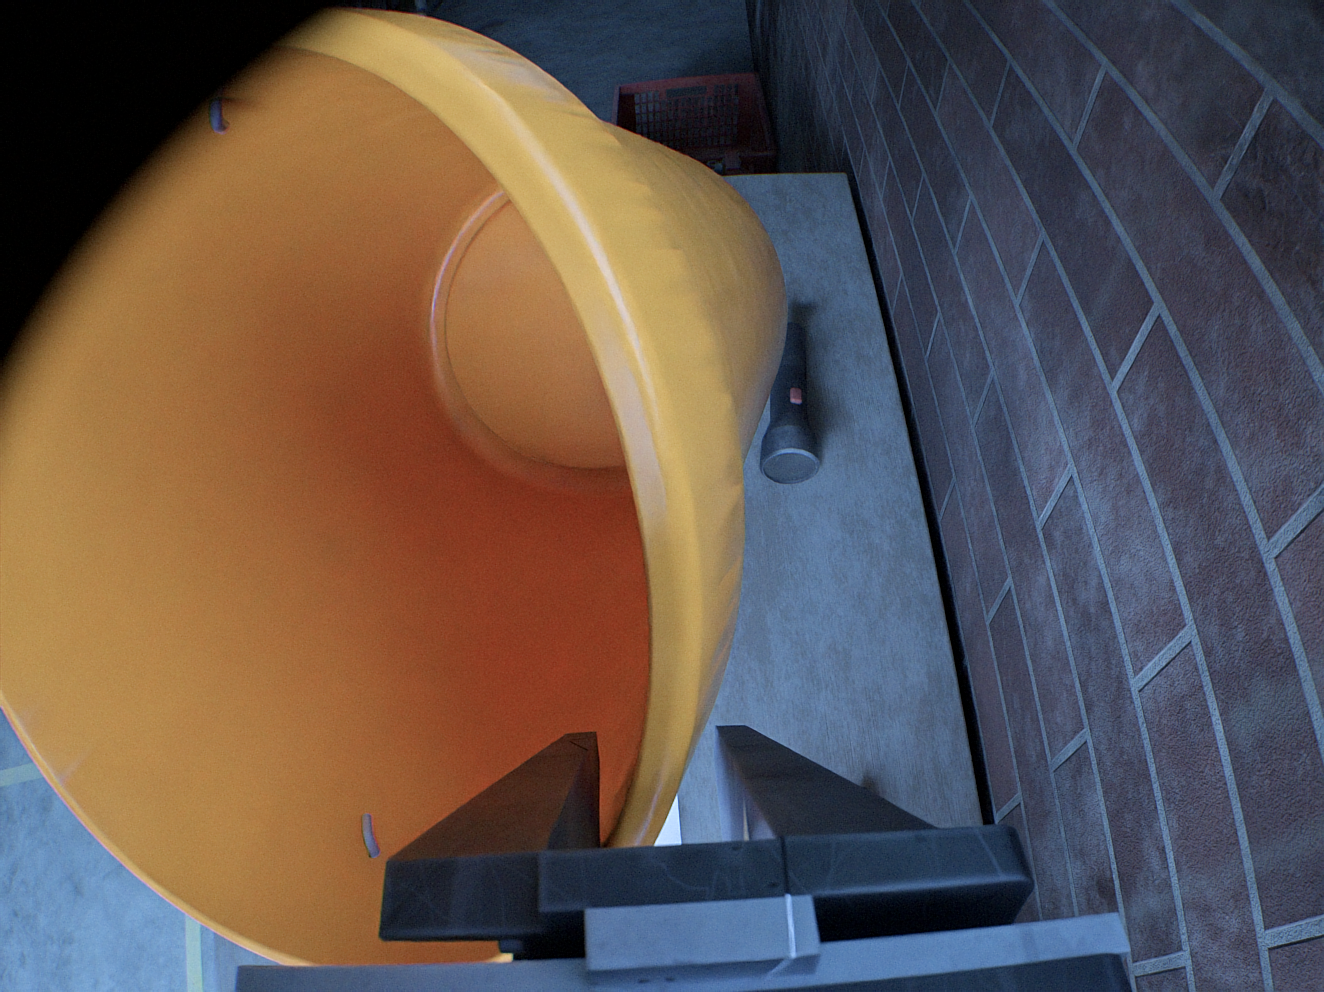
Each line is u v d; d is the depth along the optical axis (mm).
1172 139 250
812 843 93
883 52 612
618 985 85
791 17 1147
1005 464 522
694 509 125
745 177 800
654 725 148
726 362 189
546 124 90
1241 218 230
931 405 670
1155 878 389
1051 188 368
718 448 135
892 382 727
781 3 1260
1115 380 357
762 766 141
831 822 105
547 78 98
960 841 96
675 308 117
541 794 121
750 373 228
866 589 667
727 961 84
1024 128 377
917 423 722
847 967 91
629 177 109
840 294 753
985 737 640
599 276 99
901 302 715
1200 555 316
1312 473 236
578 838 132
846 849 93
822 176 811
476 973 84
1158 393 322
